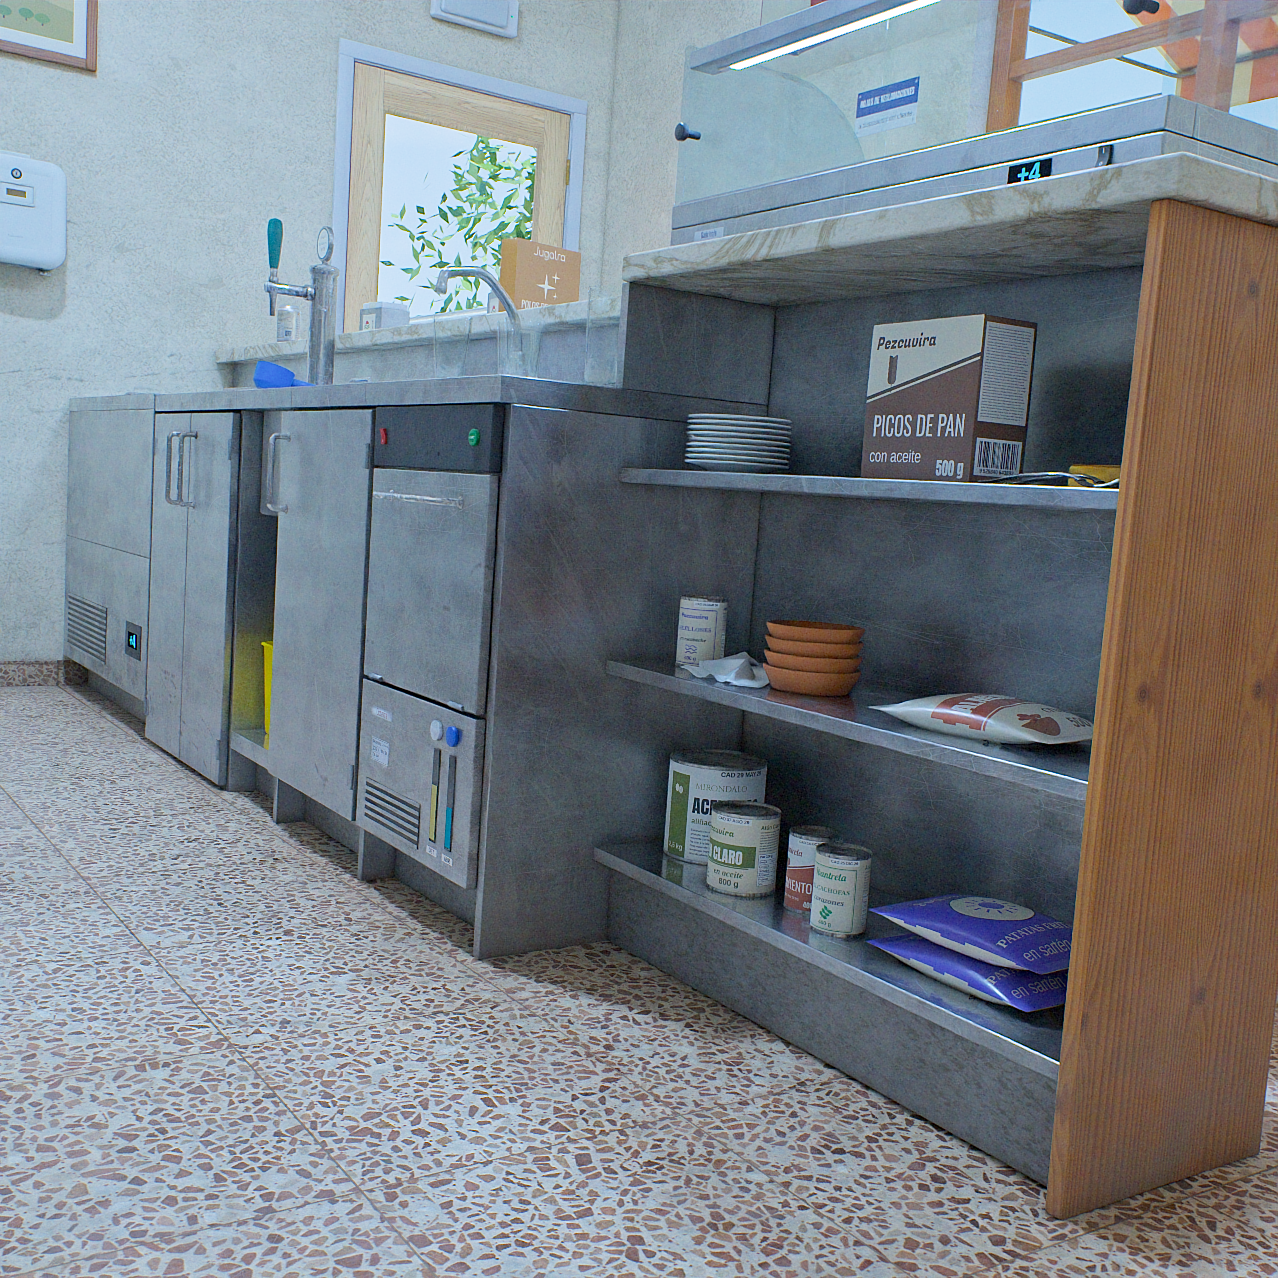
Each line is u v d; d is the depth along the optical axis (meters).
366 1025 1.861
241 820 2.885
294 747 2.732
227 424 3.061
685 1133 1.612
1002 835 1.909
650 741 2.272
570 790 2.198
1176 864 1.509
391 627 2.362
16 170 4.040
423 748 2.261
